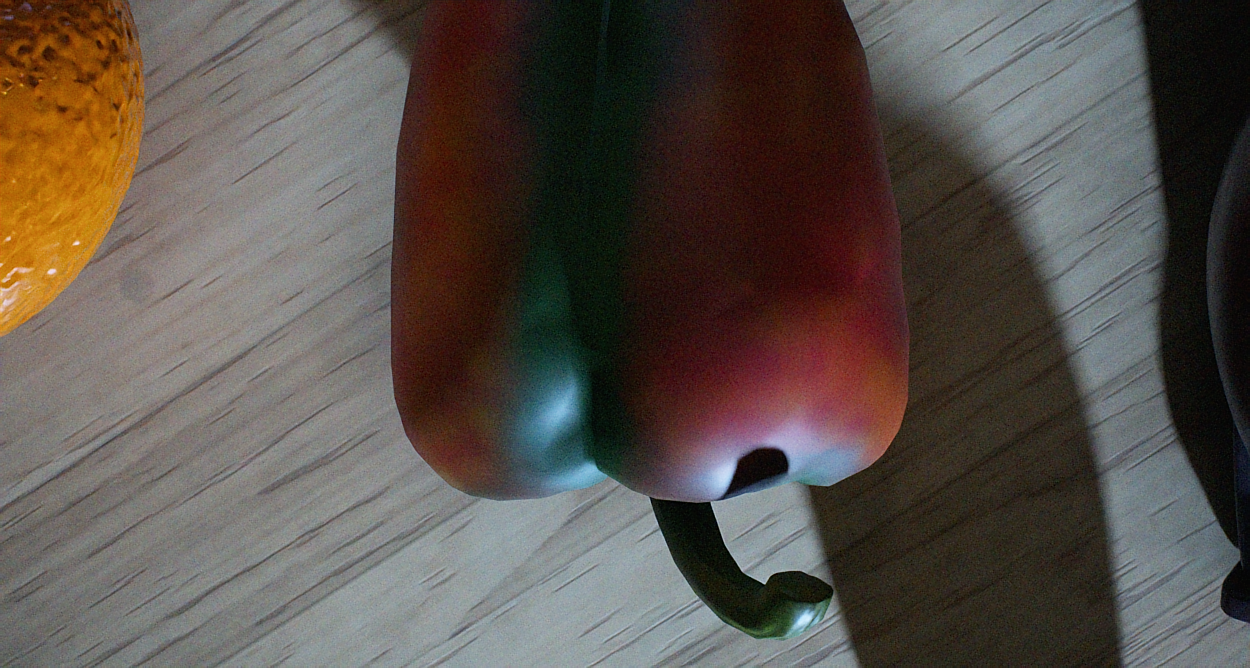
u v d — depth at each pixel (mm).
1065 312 376
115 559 374
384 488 374
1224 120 370
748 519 380
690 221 295
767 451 301
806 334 297
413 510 375
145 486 371
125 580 375
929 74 365
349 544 376
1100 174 371
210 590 376
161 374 367
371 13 356
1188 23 366
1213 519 387
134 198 360
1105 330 377
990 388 378
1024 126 368
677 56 297
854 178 305
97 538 372
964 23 363
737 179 295
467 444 312
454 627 381
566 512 378
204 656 379
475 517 377
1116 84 368
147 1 352
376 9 356
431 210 308
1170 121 370
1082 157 370
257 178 360
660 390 298
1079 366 378
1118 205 372
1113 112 369
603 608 382
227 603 377
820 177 300
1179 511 386
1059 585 388
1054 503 384
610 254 298
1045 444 381
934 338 375
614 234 298
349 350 368
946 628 388
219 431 370
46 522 371
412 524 376
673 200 295
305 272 365
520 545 378
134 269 362
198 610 377
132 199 360
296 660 380
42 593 374
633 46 300
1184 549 388
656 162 296
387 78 358
